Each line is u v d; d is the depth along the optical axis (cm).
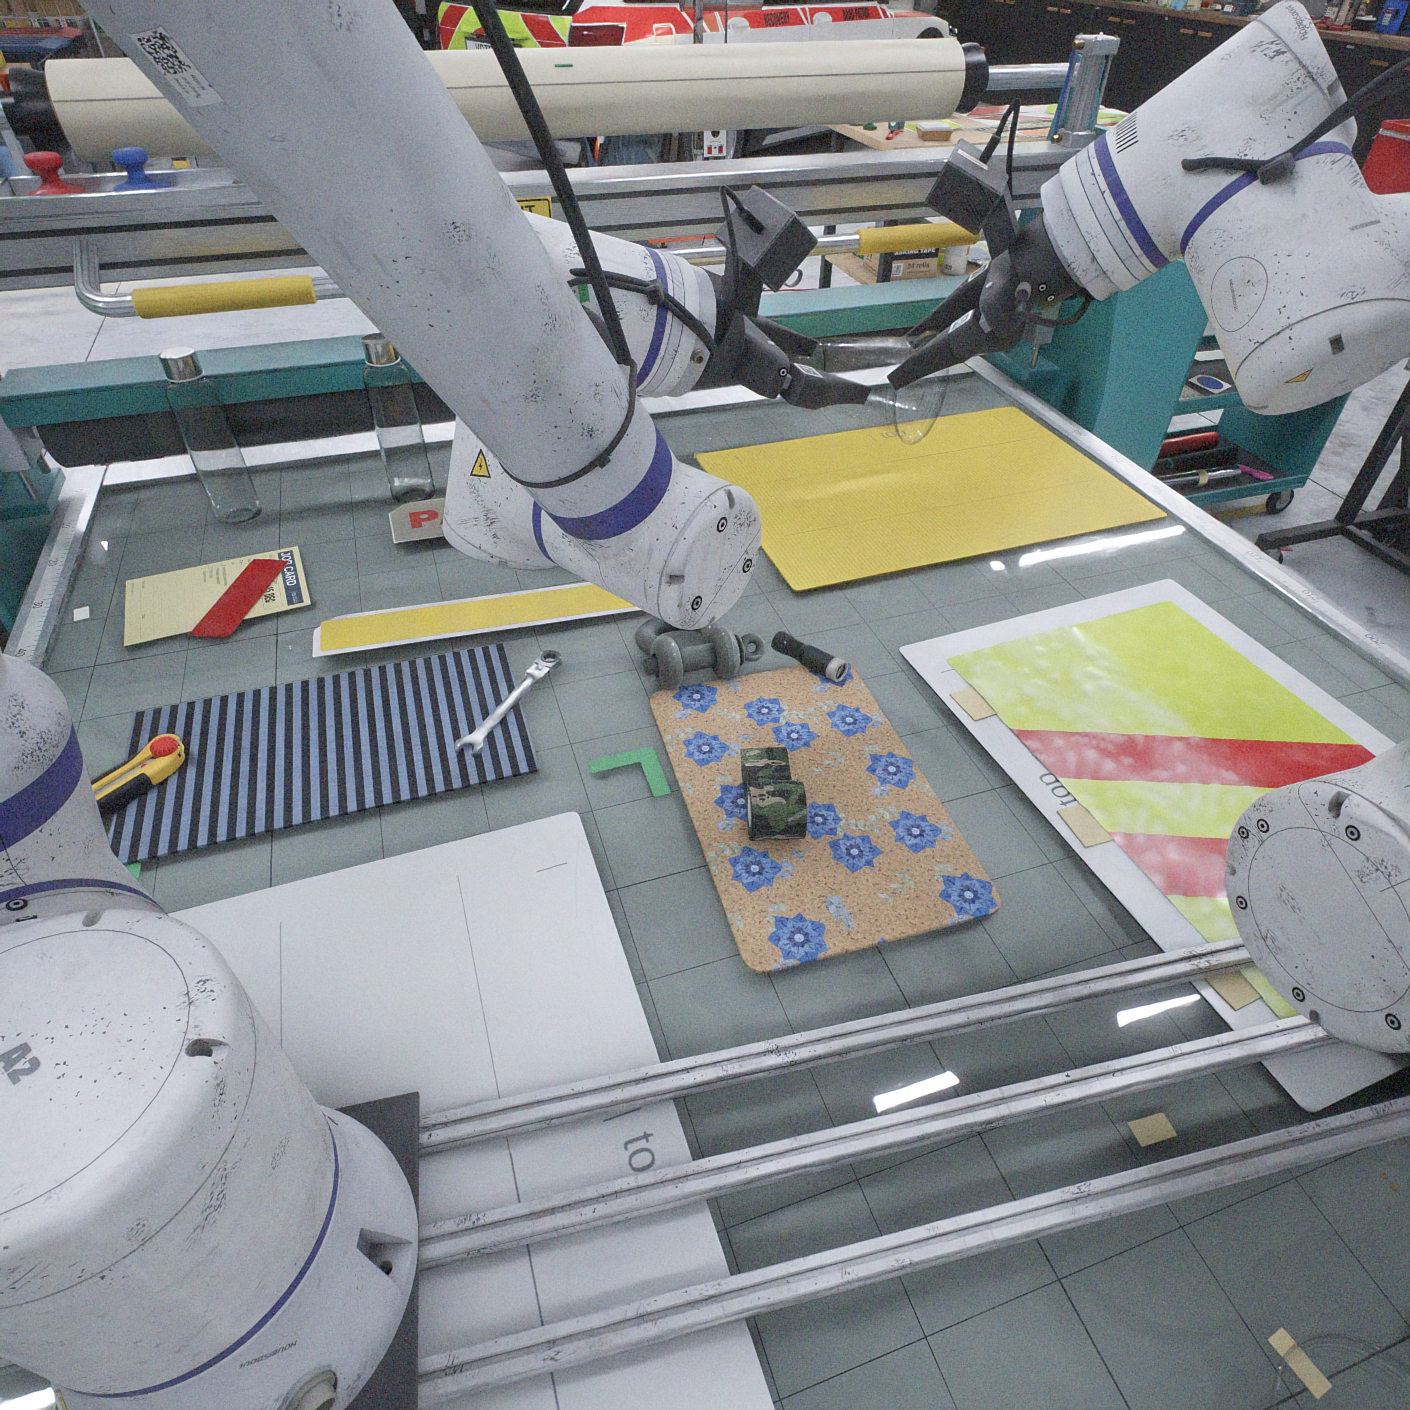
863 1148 62.7
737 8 472.0
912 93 135.1
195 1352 41.9
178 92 30.2
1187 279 246.6
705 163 130.6
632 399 49.6
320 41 29.7
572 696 102.6
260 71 29.4
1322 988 53.9
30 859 45.3
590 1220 59.5
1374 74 574.8
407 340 40.3
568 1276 58.3
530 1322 56.4
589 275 46.5
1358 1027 52.0
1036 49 846.2
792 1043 68.4
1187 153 57.3
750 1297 56.0
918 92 135.3
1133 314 267.1
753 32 592.1
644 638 104.1
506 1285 57.9
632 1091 65.4
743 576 61.2
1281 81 53.7
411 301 37.9
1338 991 52.9
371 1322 51.3
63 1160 33.8
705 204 128.5
